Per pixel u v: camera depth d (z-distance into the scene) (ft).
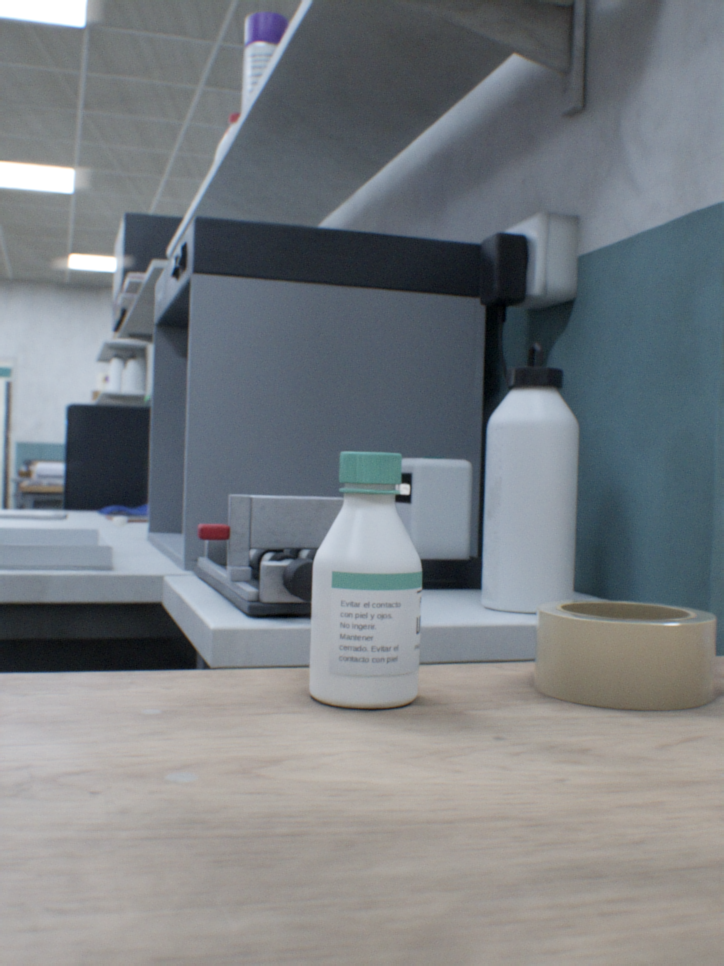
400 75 3.845
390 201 5.124
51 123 19.654
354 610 1.776
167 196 24.908
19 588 3.196
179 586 2.974
